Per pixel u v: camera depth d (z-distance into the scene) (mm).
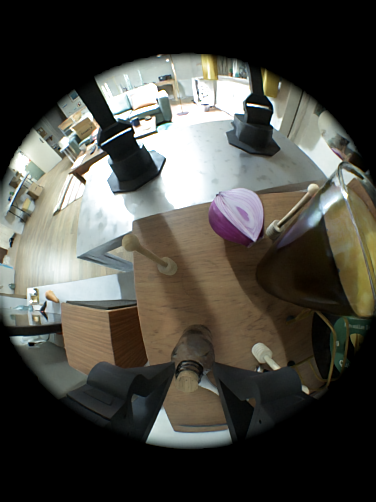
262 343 136
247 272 169
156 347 155
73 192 1478
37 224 1544
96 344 172
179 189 318
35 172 2249
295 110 539
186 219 203
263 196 198
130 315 252
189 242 192
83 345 172
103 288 496
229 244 183
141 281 185
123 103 1253
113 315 198
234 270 172
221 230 144
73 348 171
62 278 1072
